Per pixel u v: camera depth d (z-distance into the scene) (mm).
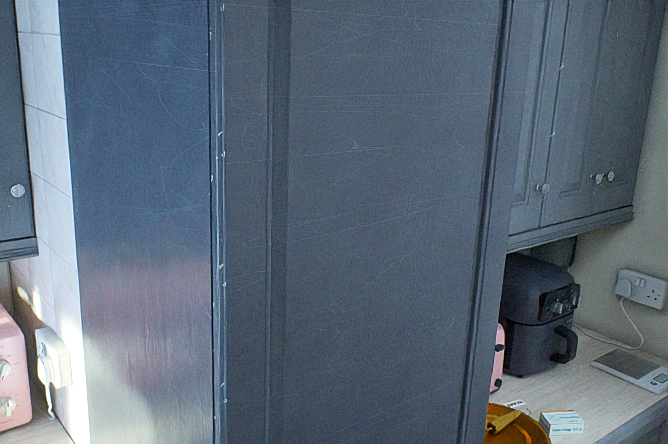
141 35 908
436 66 985
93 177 1152
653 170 1989
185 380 960
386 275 1027
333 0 839
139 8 900
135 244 1039
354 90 896
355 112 907
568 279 1898
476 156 1097
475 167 1102
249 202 832
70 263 1333
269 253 873
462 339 1198
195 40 788
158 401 1059
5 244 1477
